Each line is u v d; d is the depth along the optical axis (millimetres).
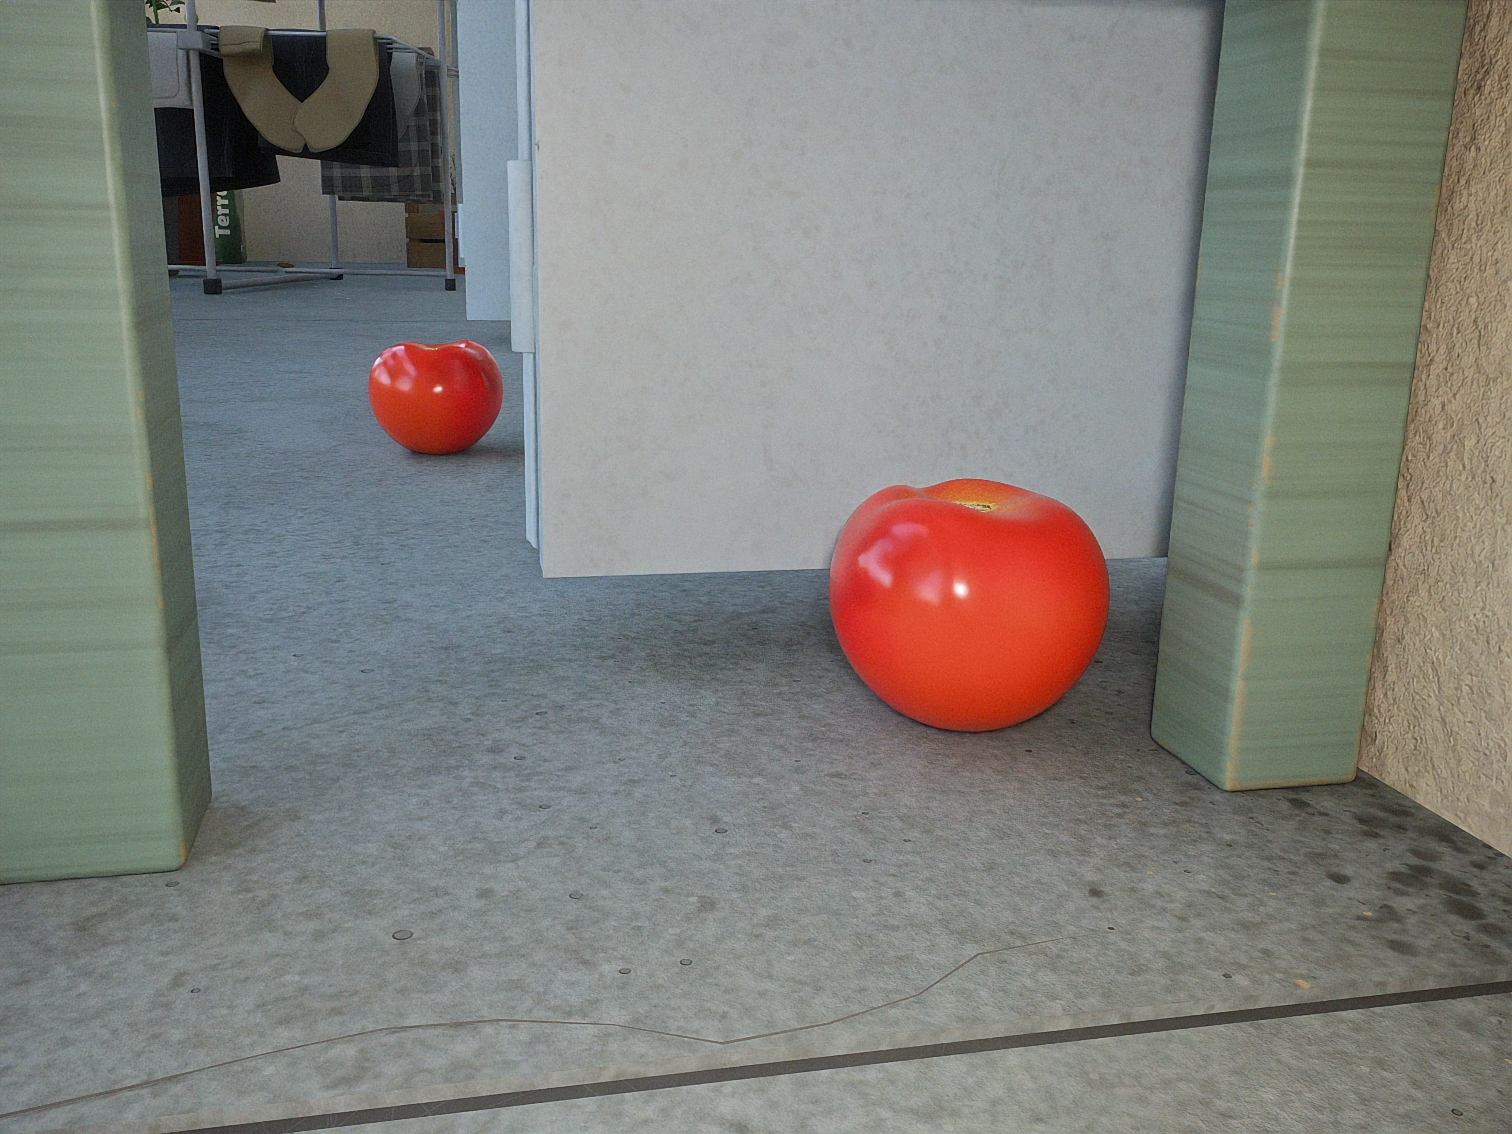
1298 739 349
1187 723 364
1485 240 319
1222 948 274
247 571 547
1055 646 357
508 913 281
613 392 427
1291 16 310
